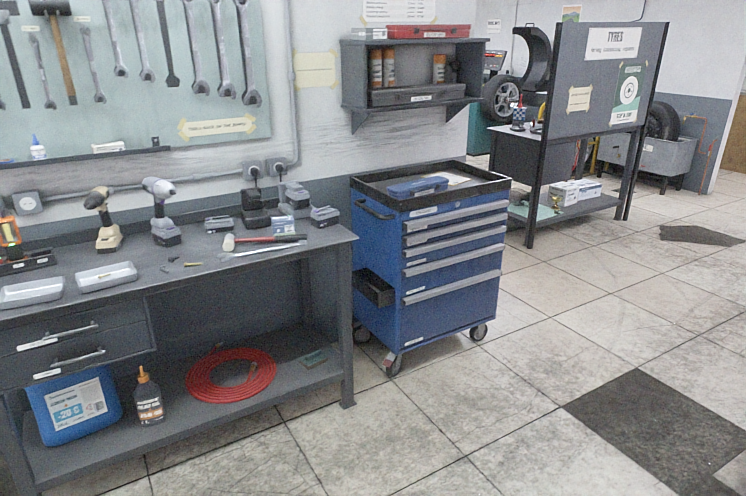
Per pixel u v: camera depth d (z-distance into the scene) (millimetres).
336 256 2148
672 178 5746
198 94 2097
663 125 5370
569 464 2136
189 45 2016
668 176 5390
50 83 1829
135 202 2137
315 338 2619
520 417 2393
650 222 4724
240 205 2347
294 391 2255
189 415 2106
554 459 2161
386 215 2265
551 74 3616
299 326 2724
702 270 3802
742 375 2669
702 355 2831
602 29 3719
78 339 1691
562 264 3910
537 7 6829
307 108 2381
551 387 2589
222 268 1837
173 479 2077
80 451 1931
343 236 2109
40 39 1770
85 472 1876
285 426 2347
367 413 2423
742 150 6185
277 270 2603
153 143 2073
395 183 2630
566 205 4552
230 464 2146
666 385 2605
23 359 1626
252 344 2572
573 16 6389
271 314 2679
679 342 2947
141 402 1991
